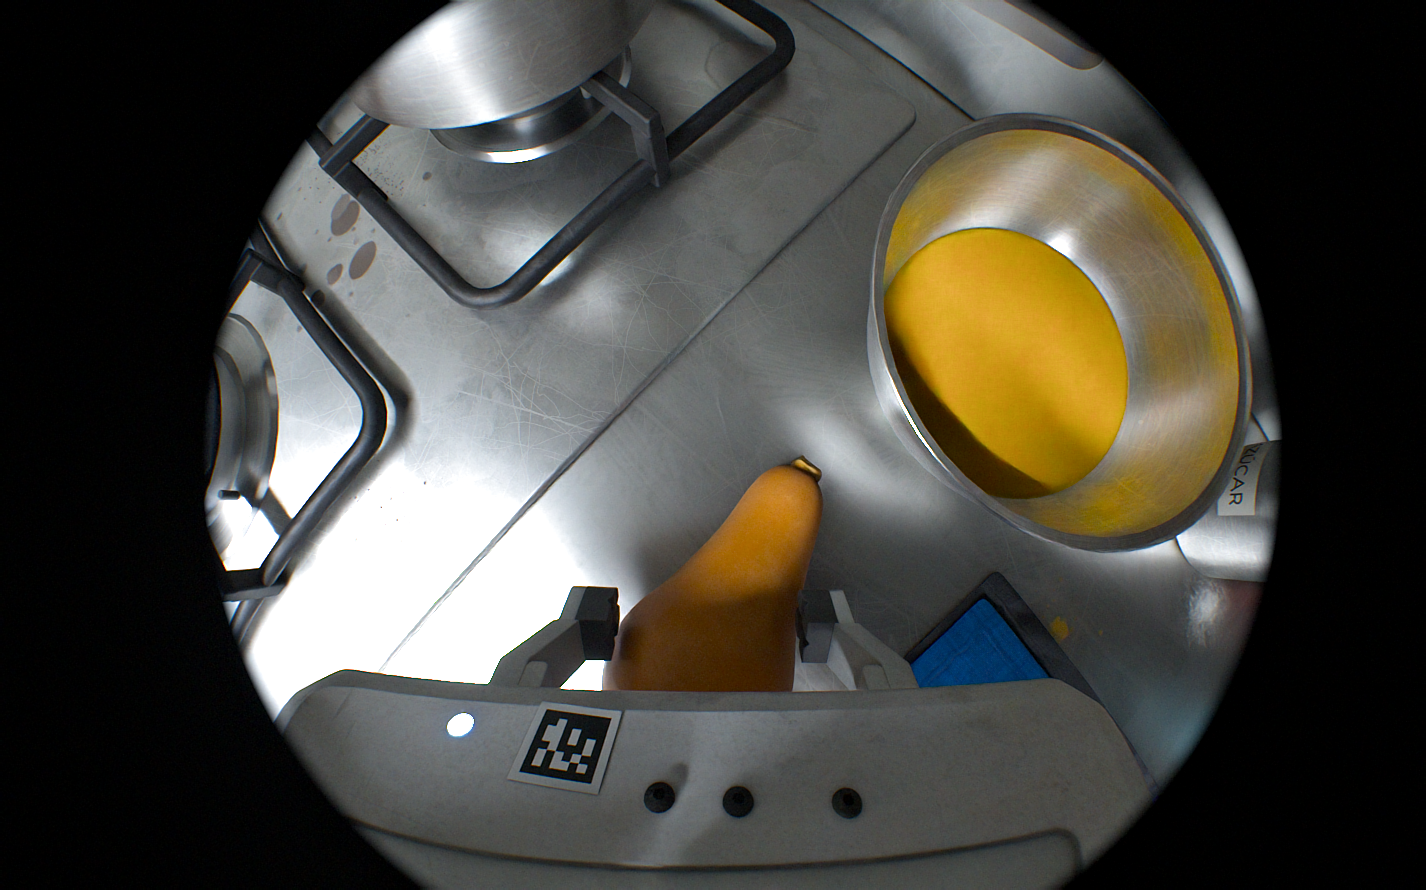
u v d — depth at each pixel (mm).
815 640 143
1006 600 204
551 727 94
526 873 70
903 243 189
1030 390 196
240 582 159
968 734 97
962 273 200
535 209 211
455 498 196
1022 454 193
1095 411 196
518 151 210
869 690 109
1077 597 208
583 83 179
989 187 184
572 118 213
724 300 210
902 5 202
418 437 198
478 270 206
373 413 182
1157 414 183
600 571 201
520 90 156
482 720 94
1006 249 202
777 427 210
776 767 90
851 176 219
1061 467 193
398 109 151
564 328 205
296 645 185
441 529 194
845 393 213
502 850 71
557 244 192
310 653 185
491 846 71
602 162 214
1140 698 204
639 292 208
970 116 232
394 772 80
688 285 209
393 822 71
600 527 203
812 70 225
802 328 216
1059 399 196
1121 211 174
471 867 69
